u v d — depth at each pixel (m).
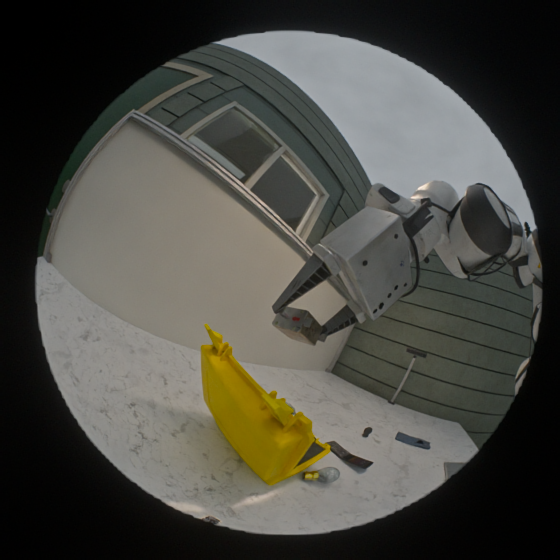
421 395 0.773
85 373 0.079
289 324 0.209
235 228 0.583
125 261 0.341
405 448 0.250
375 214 0.182
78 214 0.147
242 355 0.707
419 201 0.176
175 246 0.454
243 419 0.123
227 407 0.152
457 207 0.143
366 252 0.166
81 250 0.196
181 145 0.332
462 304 0.828
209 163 0.423
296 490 0.110
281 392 0.569
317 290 0.956
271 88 0.527
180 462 0.092
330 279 1.013
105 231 0.263
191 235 0.483
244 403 0.132
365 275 0.182
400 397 0.883
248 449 0.119
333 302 1.092
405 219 0.182
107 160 0.163
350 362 1.313
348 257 0.164
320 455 0.183
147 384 0.220
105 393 0.097
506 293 0.448
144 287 0.402
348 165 1.126
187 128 0.407
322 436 0.334
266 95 0.538
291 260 0.788
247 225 0.611
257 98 0.530
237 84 0.397
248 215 0.604
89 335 0.158
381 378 1.072
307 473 0.154
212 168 0.437
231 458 0.161
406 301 1.219
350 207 1.211
